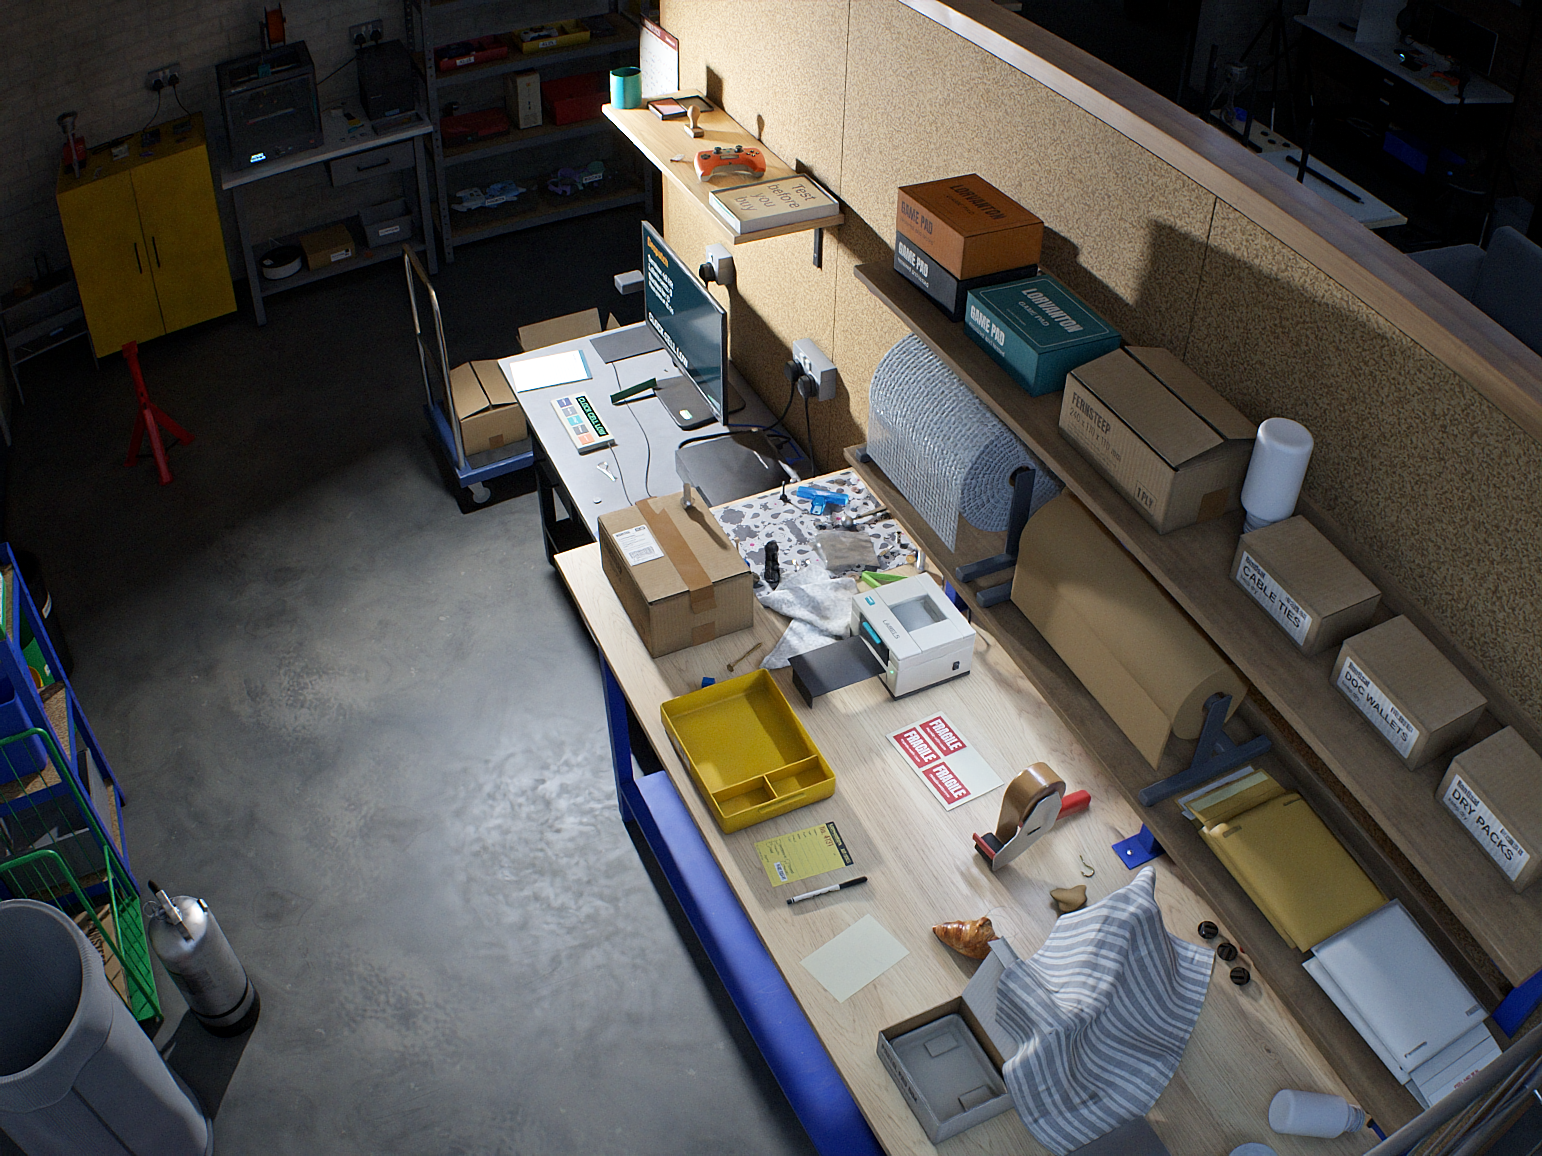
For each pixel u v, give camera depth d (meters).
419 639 3.951
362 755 3.624
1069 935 2.126
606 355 3.702
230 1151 2.745
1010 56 2.069
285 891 3.284
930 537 2.275
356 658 3.883
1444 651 1.570
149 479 4.465
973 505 2.131
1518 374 1.409
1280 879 1.752
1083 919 2.120
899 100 2.438
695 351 3.342
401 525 4.314
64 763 2.821
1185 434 1.673
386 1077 2.940
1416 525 1.623
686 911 3.137
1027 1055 1.912
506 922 3.278
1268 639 1.592
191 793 3.483
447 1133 2.854
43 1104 2.115
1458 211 6.650
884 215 2.651
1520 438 1.411
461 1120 2.881
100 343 4.874
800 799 2.406
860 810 2.450
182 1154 2.578
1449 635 1.563
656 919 3.315
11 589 2.723
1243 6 7.100
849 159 2.703
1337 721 1.501
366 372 4.948
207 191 4.710
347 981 3.115
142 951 3.062
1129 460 1.723
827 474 3.125
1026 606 2.106
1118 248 2.007
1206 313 1.873
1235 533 1.729
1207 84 4.909
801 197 2.801
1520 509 1.446
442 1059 2.990
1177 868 2.383
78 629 3.909
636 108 3.213
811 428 3.347
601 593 2.815
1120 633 1.893
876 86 2.496
